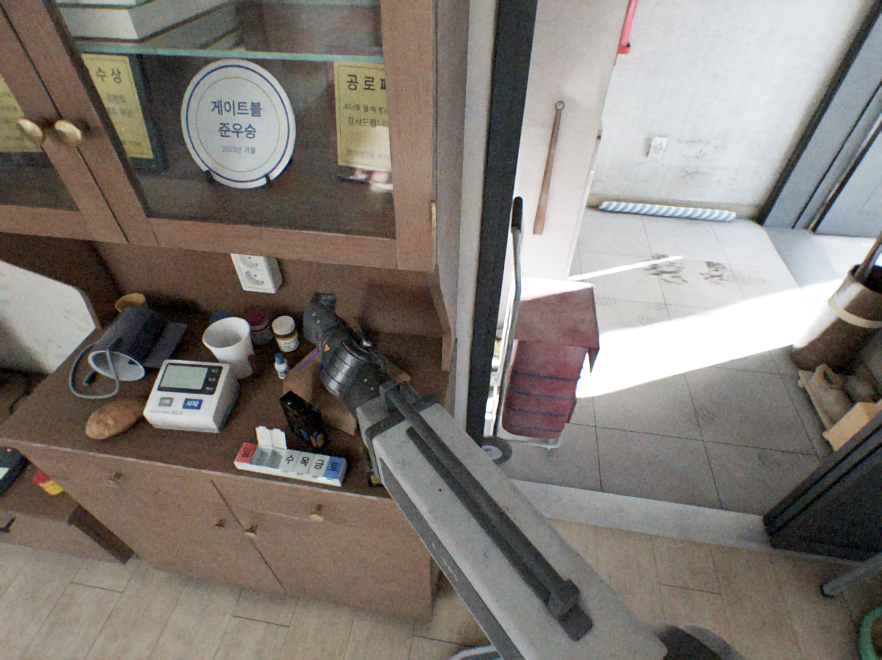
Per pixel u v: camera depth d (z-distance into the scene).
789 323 2.272
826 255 2.654
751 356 2.124
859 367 1.993
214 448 0.876
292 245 0.593
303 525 0.981
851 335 1.862
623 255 2.674
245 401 0.952
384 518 0.890
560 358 1.377
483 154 0.778
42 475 1.175
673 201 2.938
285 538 1.053
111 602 1.442
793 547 1.503
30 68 0.488
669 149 2.738
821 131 2.461
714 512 1.618
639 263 2.620
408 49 0.418
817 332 1.960
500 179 0.793
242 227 0.586
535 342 1.350
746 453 1.780
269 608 1.426
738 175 2.774
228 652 1.348
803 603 1.421
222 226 0.590
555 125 1.569
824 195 2.680
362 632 1.379
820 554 1.505
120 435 0.898
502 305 2.170
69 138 0.508
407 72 0.431
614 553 1.529
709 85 2.484
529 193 1.770
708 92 2.507
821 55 2.318
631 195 2.965
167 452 0.871
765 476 1.713
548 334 1.350
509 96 0.701
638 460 1.764
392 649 1.349
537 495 1.668
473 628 1.384
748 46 2.341
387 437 0.533
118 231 0.625
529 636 0.375
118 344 0.942
